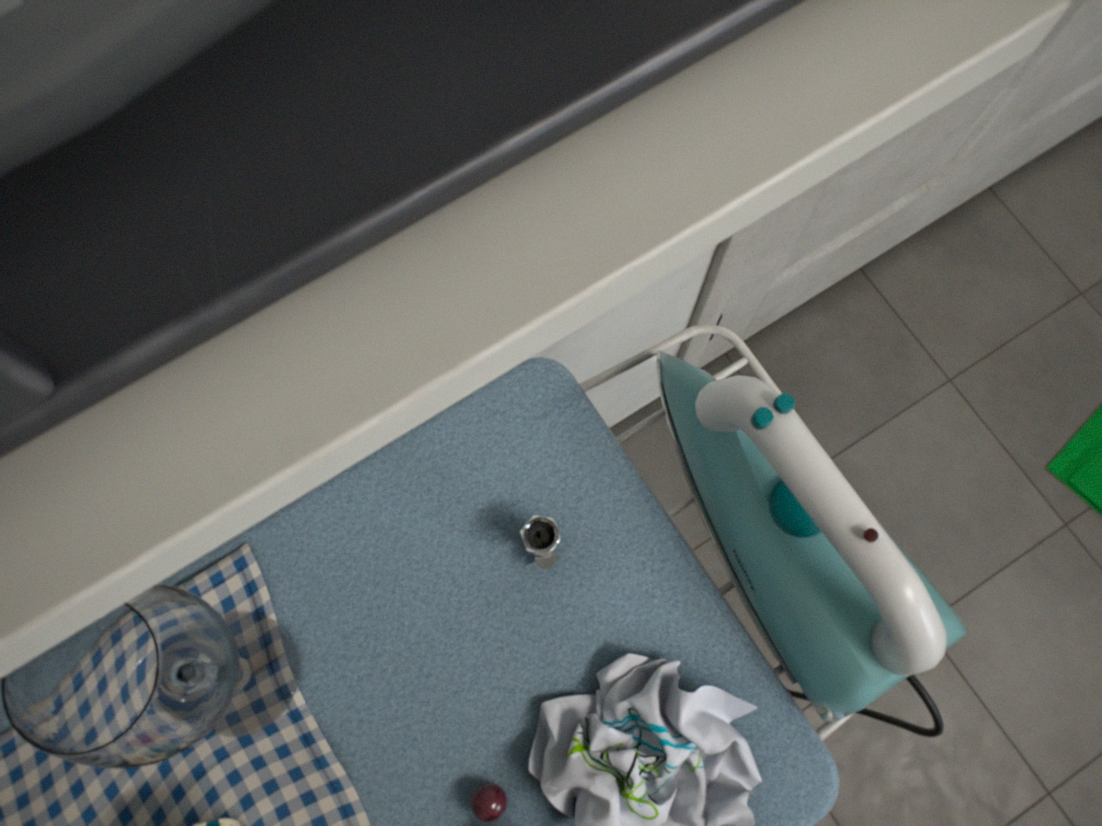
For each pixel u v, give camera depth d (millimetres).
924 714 1455
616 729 603
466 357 205
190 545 200
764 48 227
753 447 613
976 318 1639
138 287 196
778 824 602
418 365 204
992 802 1420
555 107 209
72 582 191
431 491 663
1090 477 1555
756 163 218
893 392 1601
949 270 1664
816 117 221
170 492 196
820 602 586
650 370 1387
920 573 599
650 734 593
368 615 639
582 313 218
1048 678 1470
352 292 209
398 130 207
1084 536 1532
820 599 586
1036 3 230
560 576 646
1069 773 1432
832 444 1576
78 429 200
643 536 654
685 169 217
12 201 202
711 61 226
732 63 225
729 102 222
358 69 211
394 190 203
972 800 1421
